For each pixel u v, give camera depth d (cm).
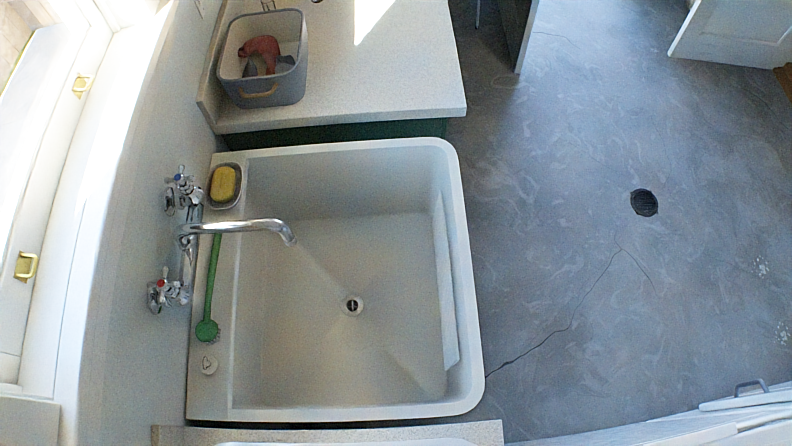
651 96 223.8
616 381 164.4
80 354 48.5
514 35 221.2
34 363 47.7
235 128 109.0
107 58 70.3
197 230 73.4
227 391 84.1
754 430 71.5
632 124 215.7
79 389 46.8
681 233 189.9
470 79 228.7
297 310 123.6
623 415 158.5
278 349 119.1
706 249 186.1
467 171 205.5
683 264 183.6
